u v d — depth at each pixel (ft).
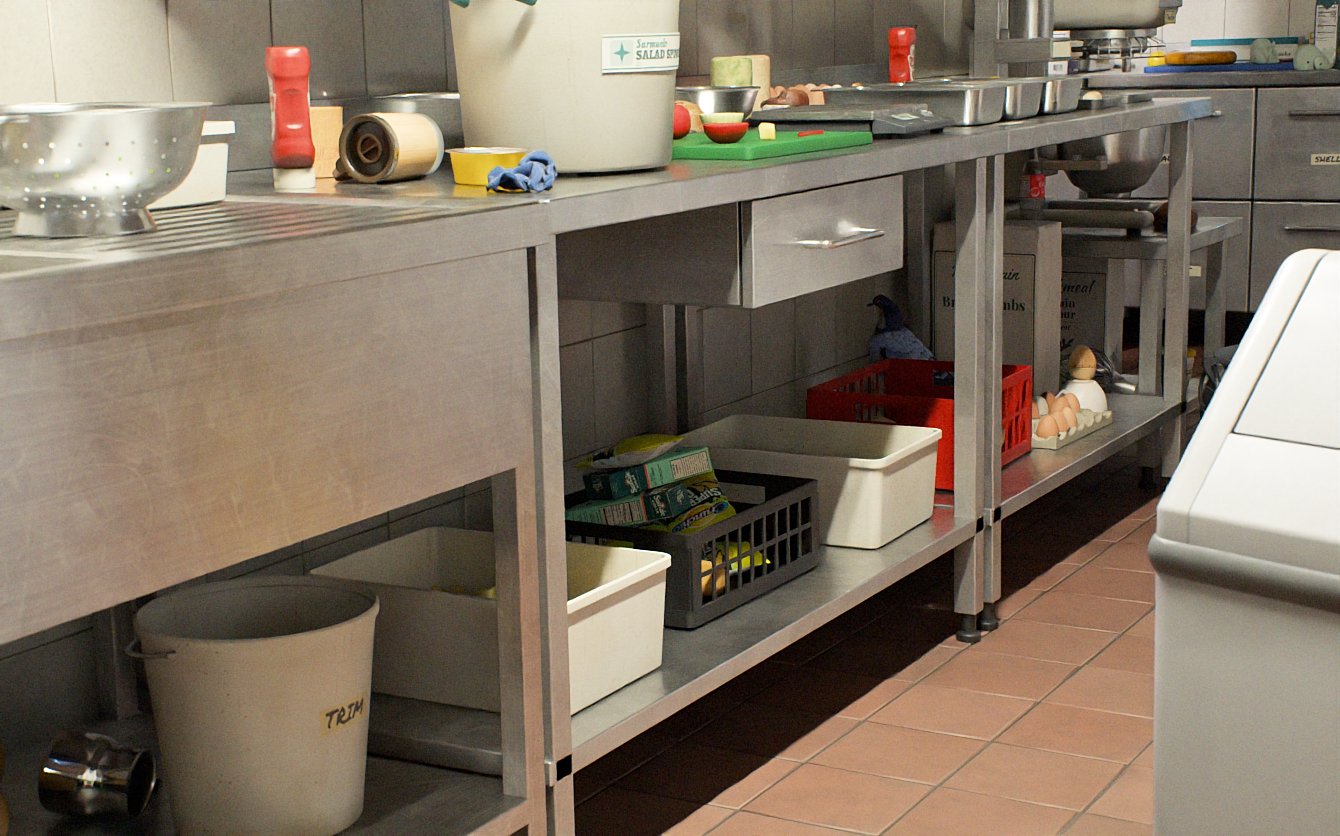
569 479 11.986
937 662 11.387
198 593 7.756
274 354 6.189
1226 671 5.536
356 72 10.040
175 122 6.488
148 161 6.453
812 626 9.811
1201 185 20.660
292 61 8.008
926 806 9.307
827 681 11.088
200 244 6.241
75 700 8.748
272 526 6.239
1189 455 5.669
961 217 11.295
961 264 11.342
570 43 8.306
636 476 10.122
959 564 11.659
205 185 7.621
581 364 12.009
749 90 11.622
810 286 9.389
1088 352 14.615
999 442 11.801
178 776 7.291
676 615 9.527
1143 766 9.775
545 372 7.637
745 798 9.455
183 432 5.878
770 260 9.024
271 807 7.222
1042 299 14.626
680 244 9.050
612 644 8.590
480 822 7.474
